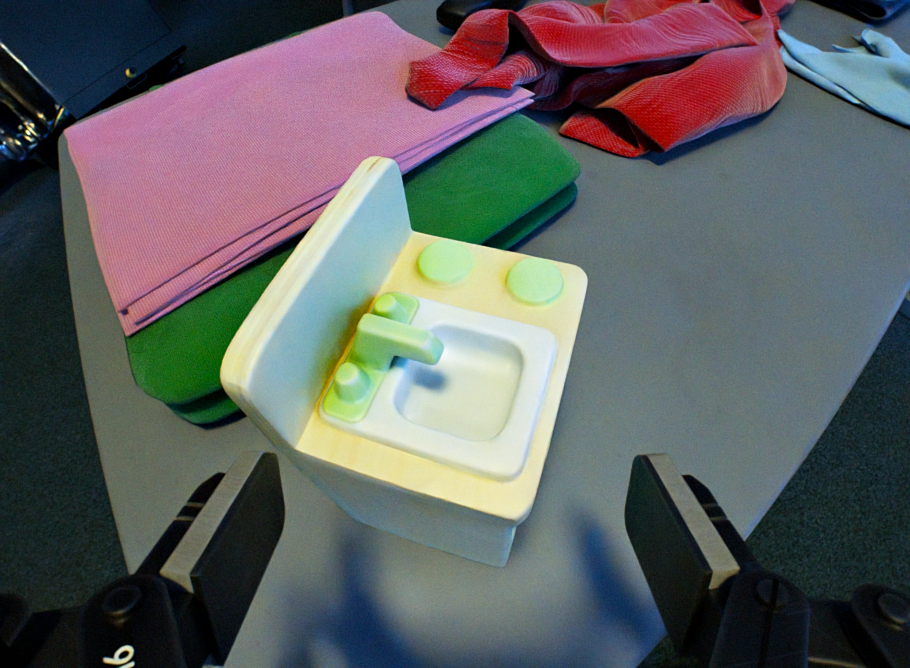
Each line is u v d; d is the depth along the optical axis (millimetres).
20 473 872
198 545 71
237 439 217
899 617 55
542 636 162
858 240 296
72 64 1335
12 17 1207
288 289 113
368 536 189
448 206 274
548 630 164
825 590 718
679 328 256
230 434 219
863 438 901
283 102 335
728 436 213
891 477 839
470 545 156
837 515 803
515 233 286
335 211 131
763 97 368
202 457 210
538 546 186
